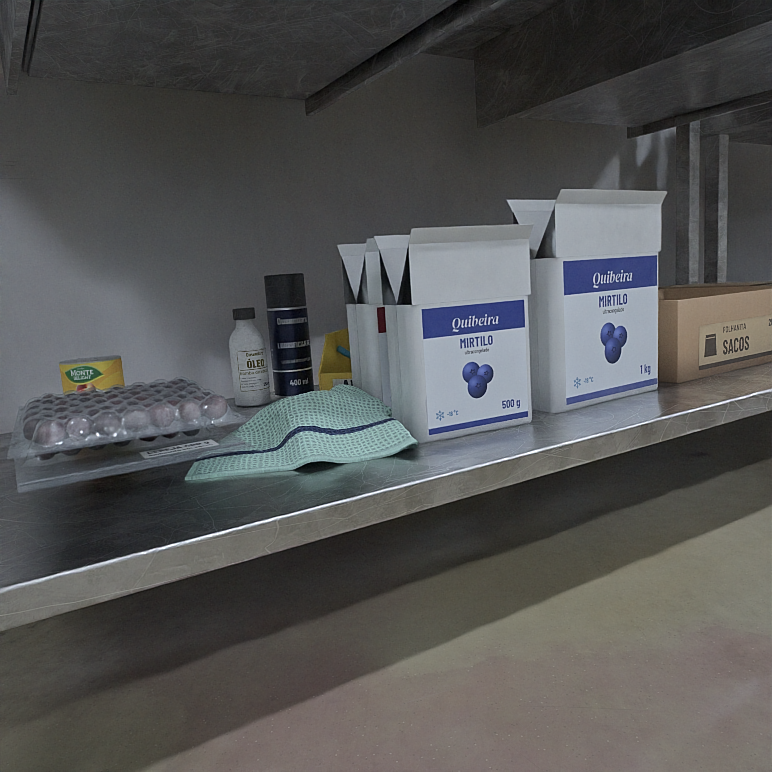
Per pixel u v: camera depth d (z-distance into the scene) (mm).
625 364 871
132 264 1090
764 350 1068
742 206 1951
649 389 907
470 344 720
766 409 868
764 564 853
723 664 650
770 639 687
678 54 905
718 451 1359
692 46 887
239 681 679
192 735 601
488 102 1237
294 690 657
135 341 1105
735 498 1090
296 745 578
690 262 1644
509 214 1494
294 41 800
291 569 938
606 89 1121
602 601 788
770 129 1642
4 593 424
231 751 577
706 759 529
